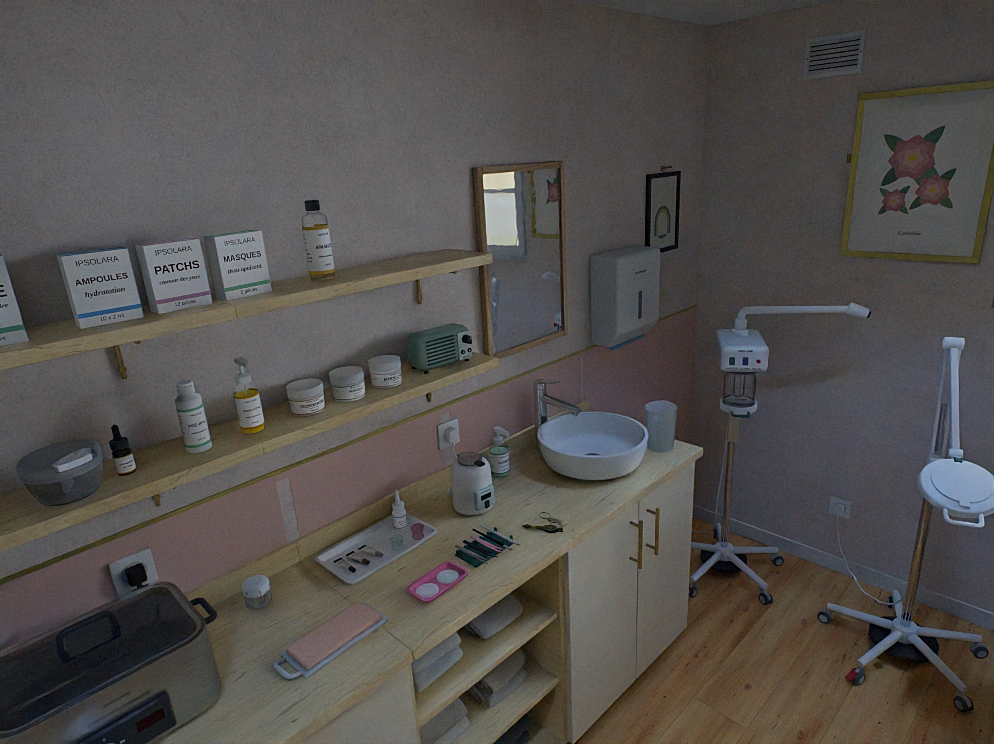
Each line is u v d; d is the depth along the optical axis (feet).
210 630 4.775
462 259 5.428
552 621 6.067
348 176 5.217
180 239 4.118
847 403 8.589
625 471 6.424
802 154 8.154
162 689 3.773
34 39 3.649
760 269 8.939
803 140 8.102
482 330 6.647
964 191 7.052
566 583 5.868
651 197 8.328
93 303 3.750
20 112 3.668
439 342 5.636
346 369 5.200
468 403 6.704
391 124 5.407
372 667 4.327
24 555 4.110
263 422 4.648
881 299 7.957
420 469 6.402
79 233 3.983
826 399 8.774
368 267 5.293
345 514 5.852
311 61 4.814
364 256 5.470
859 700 7.178
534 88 6.504
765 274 8.908
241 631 4.744
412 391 5.319
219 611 4.976
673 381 9.755
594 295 7.753
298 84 4.778
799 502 9.463
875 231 7.773
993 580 7.914
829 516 9.193
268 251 4.863
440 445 6.490
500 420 7.114
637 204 8.184
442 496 6.462
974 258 7.129
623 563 6.496
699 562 9.710
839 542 9.029
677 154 8.619
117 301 3.831
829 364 8.619
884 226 7.691
